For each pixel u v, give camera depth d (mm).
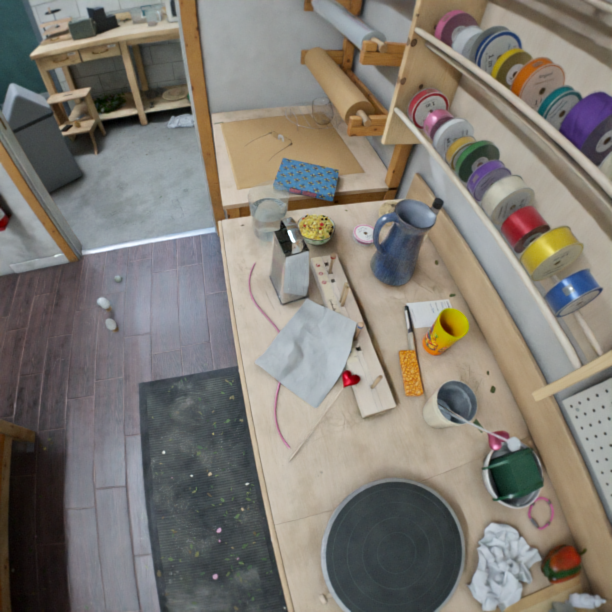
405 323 886
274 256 827
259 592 1146
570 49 455
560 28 458
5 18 2172
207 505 1331
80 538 1181
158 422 1517
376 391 748
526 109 431
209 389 1632
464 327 764
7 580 902
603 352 471
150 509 1294
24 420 1435
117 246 2103
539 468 640
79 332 1743
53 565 1094
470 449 706
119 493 1317
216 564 1196
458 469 680
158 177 2522
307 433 714
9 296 1830
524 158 638
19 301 1817
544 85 451
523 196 573
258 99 1492
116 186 2446
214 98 1431
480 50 508
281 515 616
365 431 723
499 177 620
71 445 1406
